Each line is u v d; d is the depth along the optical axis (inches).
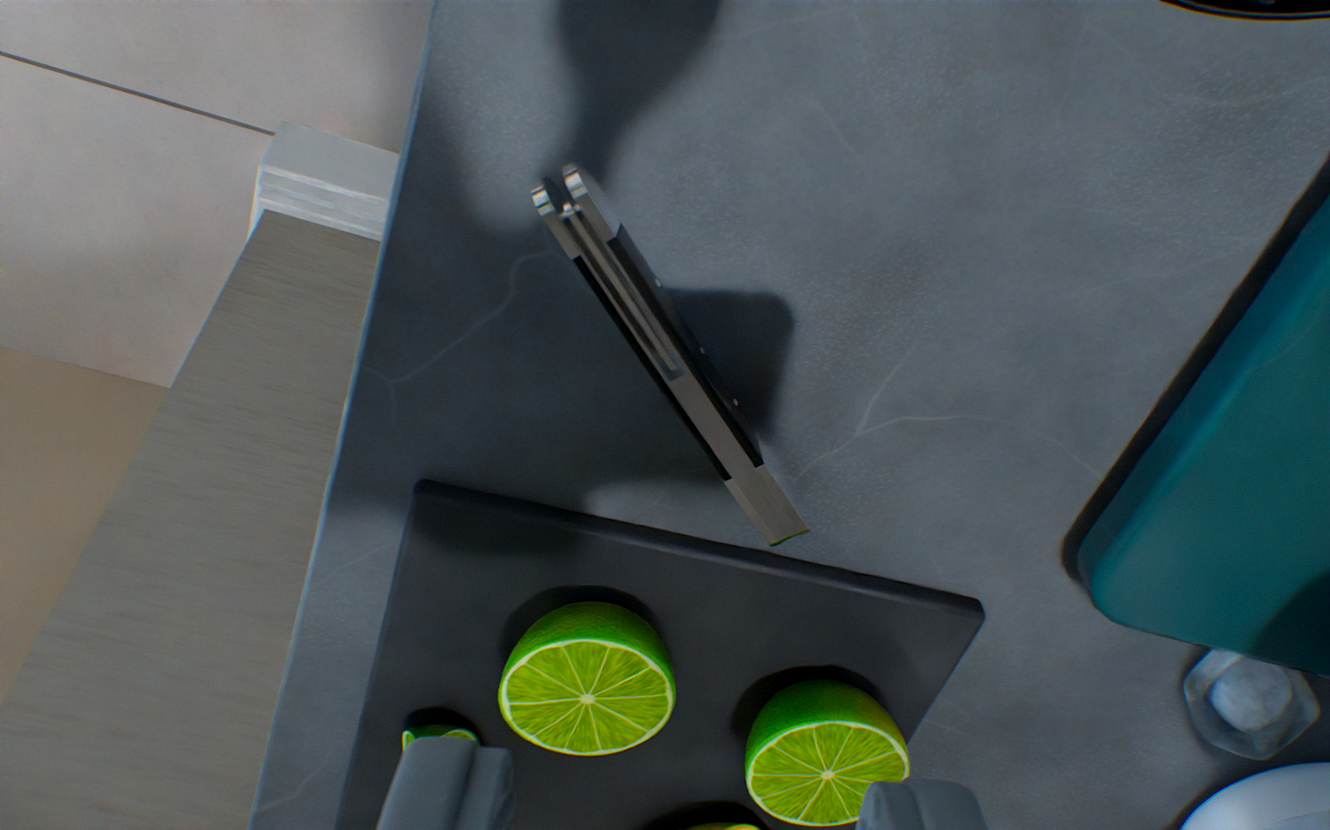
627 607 14.44
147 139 47.88
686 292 12.31
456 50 10.86
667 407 13.14
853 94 11.14
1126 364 12.91
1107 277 12.29
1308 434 12.29
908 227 11.93
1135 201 11.81
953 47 10.91
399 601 14.33
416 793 4.82
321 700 15.75
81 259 50.88
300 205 43.90
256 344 37.69
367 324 12.50
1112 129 11.38
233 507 32.28
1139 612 13.71
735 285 12.28
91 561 29.52
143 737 26.44
